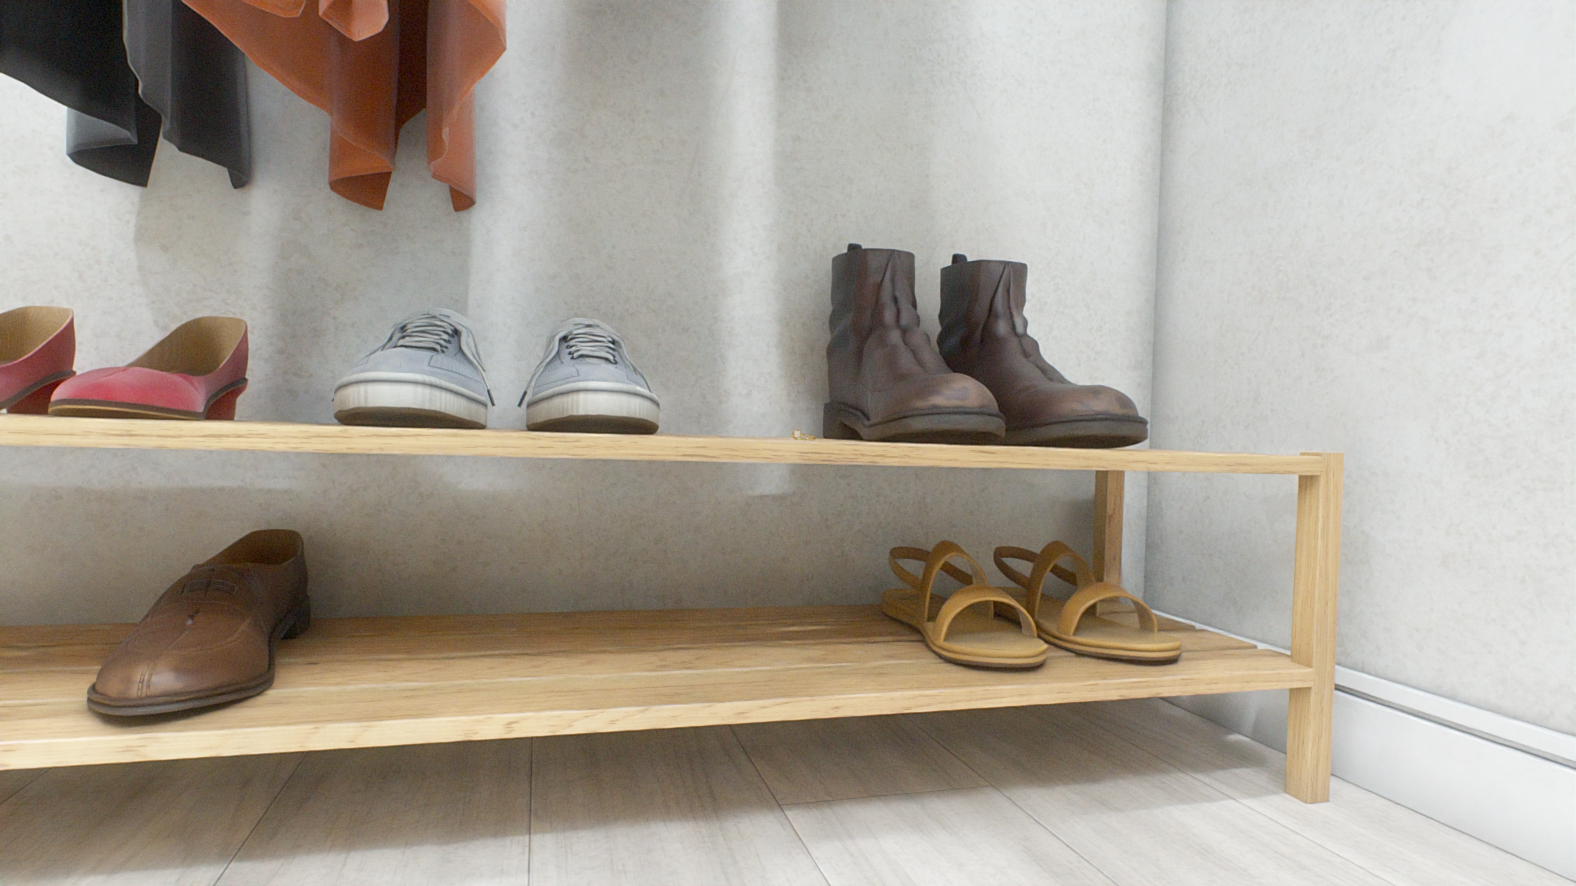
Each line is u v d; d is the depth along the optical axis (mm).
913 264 834
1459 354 714
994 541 1018
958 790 742
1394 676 761
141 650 536
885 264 817
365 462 829
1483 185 700
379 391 545
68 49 620
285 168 804
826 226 951
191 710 540
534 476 872
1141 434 696
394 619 804
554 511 878
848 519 967
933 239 987
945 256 992
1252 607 913
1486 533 690
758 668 682
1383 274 781
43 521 758
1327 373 834
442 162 764
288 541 773
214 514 794
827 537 961
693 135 908
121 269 770
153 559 782
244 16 522
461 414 586
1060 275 1034
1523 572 664
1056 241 1032
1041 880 594
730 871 593
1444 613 720
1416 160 754
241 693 552
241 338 708
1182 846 652
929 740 862
